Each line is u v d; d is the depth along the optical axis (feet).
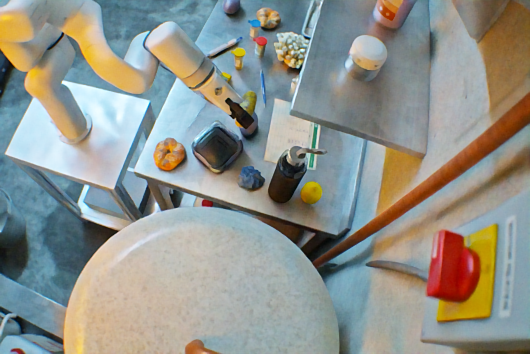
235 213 2.192
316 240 3.745
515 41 1.227
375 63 1.902
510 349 0.761
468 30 1.551
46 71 2.714
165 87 7.113
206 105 3.630
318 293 1.985
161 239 1.941
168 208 4.353
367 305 2.089
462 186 1.438
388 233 2.154
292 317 1.850
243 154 3.468
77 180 3.534
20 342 3.751
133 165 6.412
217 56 3.885
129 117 3.751
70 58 2.922
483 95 1.432
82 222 5.901
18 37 1.846
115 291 1.794
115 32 7.554
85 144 3.577
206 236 1.976
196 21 7.885
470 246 0.840
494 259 0.730
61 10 1.944
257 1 4.294
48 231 5.753
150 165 3.321
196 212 2.125
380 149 2.863
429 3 2.464
